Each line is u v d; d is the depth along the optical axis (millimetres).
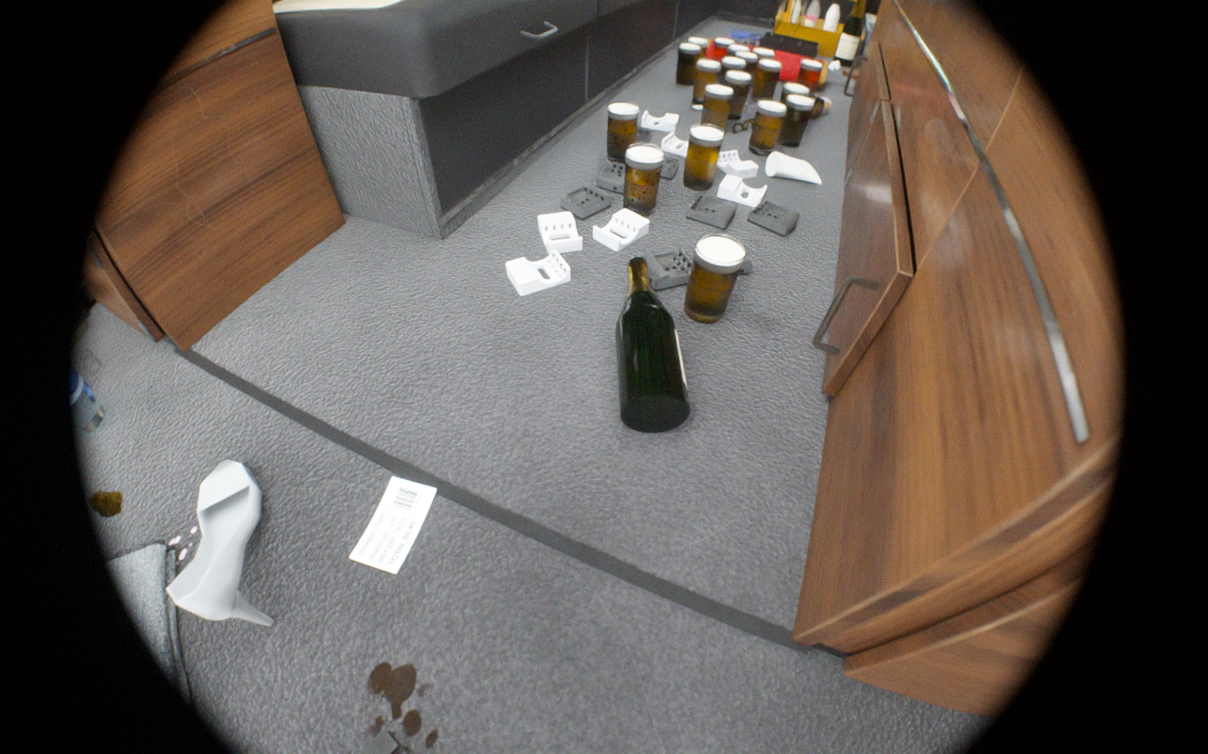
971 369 282
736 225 903
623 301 746
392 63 608
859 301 561
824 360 676
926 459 305
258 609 427
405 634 425
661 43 1542
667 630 438
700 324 716
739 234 882
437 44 600
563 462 554
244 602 373
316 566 461
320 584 450
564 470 547
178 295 610
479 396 613
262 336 672
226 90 565
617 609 450
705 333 704
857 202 773
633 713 391
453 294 744
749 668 416
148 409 576
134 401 583
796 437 587
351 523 495
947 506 258
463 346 671
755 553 490
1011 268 264
